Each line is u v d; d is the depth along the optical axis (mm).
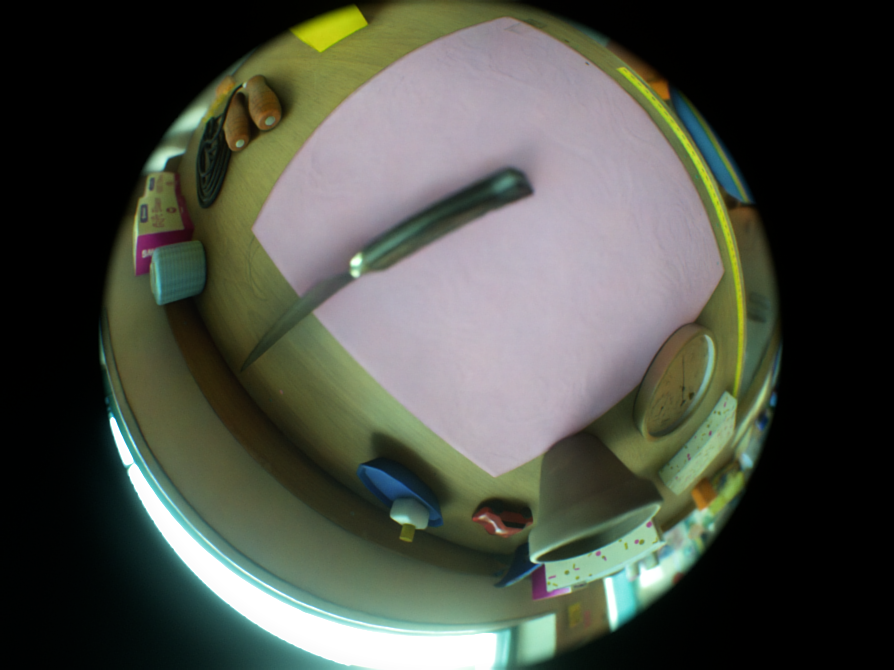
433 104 92
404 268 135
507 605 204
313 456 230
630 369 134
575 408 152
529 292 130
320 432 206
